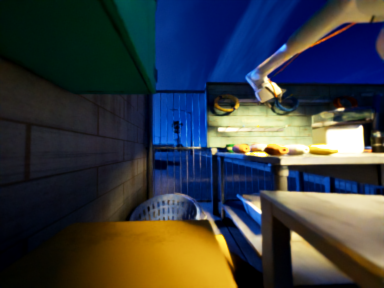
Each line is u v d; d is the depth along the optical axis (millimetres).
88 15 142
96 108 441
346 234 115
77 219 354
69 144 332
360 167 413
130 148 733
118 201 585
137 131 856
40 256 183
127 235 227
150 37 287
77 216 354
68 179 328
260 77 478
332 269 383
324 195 213
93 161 422
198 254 185
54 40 173
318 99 996
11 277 153
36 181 255
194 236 223
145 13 247
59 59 209
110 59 210
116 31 161
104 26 154
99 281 148
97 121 445
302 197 205
